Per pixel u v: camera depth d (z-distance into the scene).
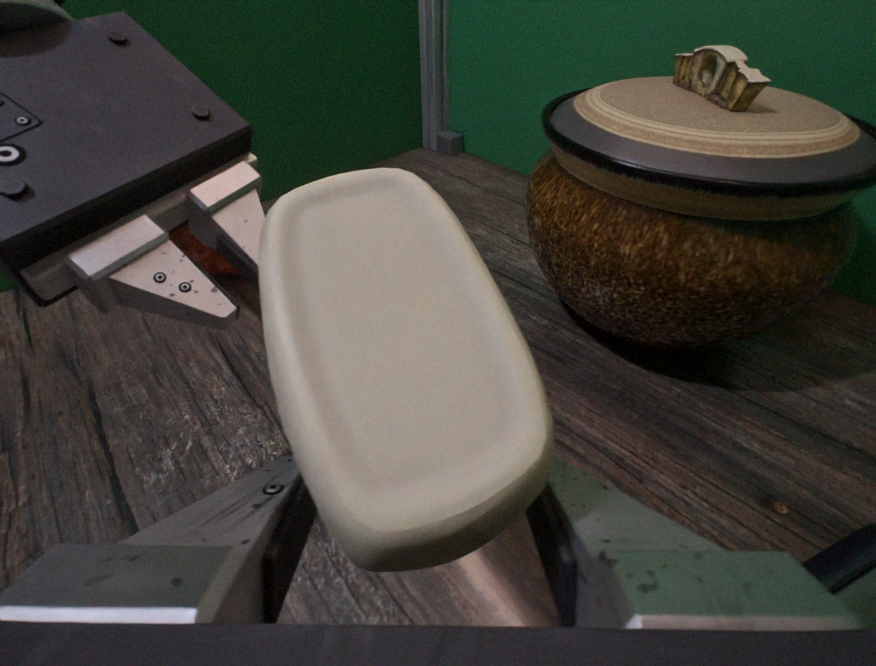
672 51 0.493
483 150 0.793
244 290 0.502
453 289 0.073
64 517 0.298
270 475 0.080
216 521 0.065
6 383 0.399
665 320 0.315
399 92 0.773
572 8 0.563
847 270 0.448
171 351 0.425
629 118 0.307
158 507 0.301
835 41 0.391
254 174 0.162
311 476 0.057
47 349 0.433
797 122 0.280
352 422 0.060
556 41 0.598
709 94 0.316
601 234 0.312
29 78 0.137
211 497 0.072
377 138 0.784
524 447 0.059
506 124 0.726
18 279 0.124
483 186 0.708
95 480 0.319
